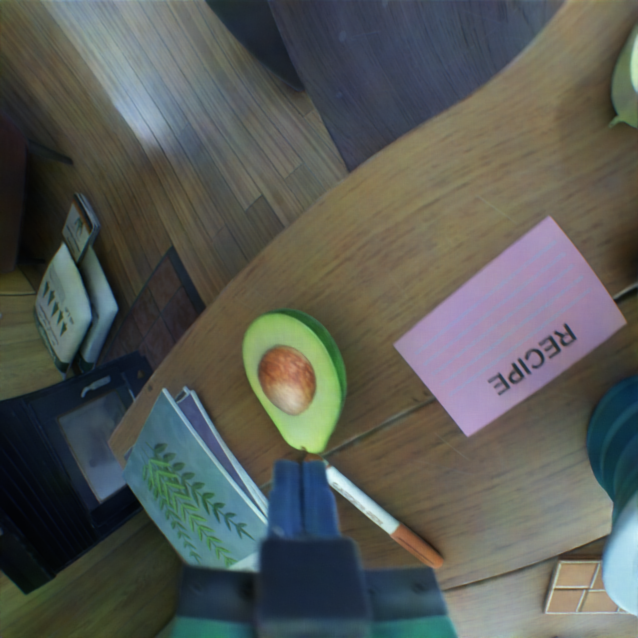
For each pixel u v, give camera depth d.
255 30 0.597
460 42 0.358
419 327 0.236
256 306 0.275
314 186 0.948
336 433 0.288
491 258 0.208
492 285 0.211
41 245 1.540
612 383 0.205
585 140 0.159
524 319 0.211
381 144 0.450
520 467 0.246
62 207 1.374
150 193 1.149
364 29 0.387
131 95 1.030
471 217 0.203
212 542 0.383
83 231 1.314
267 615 0.071
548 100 0.158
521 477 0.248
